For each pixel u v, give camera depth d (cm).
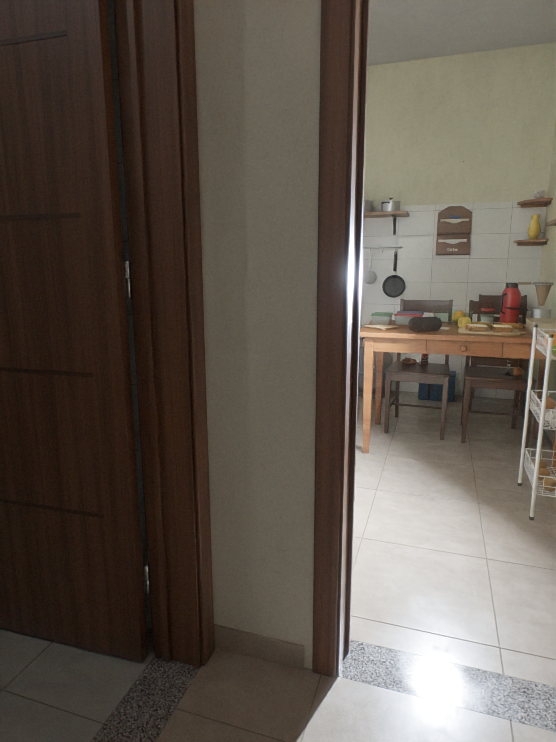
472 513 230.5
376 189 431.5
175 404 127.7
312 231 117.7
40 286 127.8
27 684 136.6
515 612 164.4
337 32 106.7
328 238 115.6
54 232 123.5
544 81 378.7
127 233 123.7
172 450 130.7
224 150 120.7
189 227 118.4
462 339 269.8
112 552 138.1
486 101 393.1
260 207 120.5
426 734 121.6
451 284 426.8
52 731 122.7
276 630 142.6
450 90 399.5
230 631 146.8
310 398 125.8
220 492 139.7
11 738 120.9
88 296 124.3
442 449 311.6
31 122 119.5
